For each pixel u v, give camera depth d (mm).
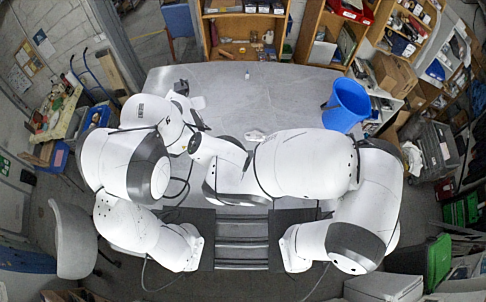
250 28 1435
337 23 1275
